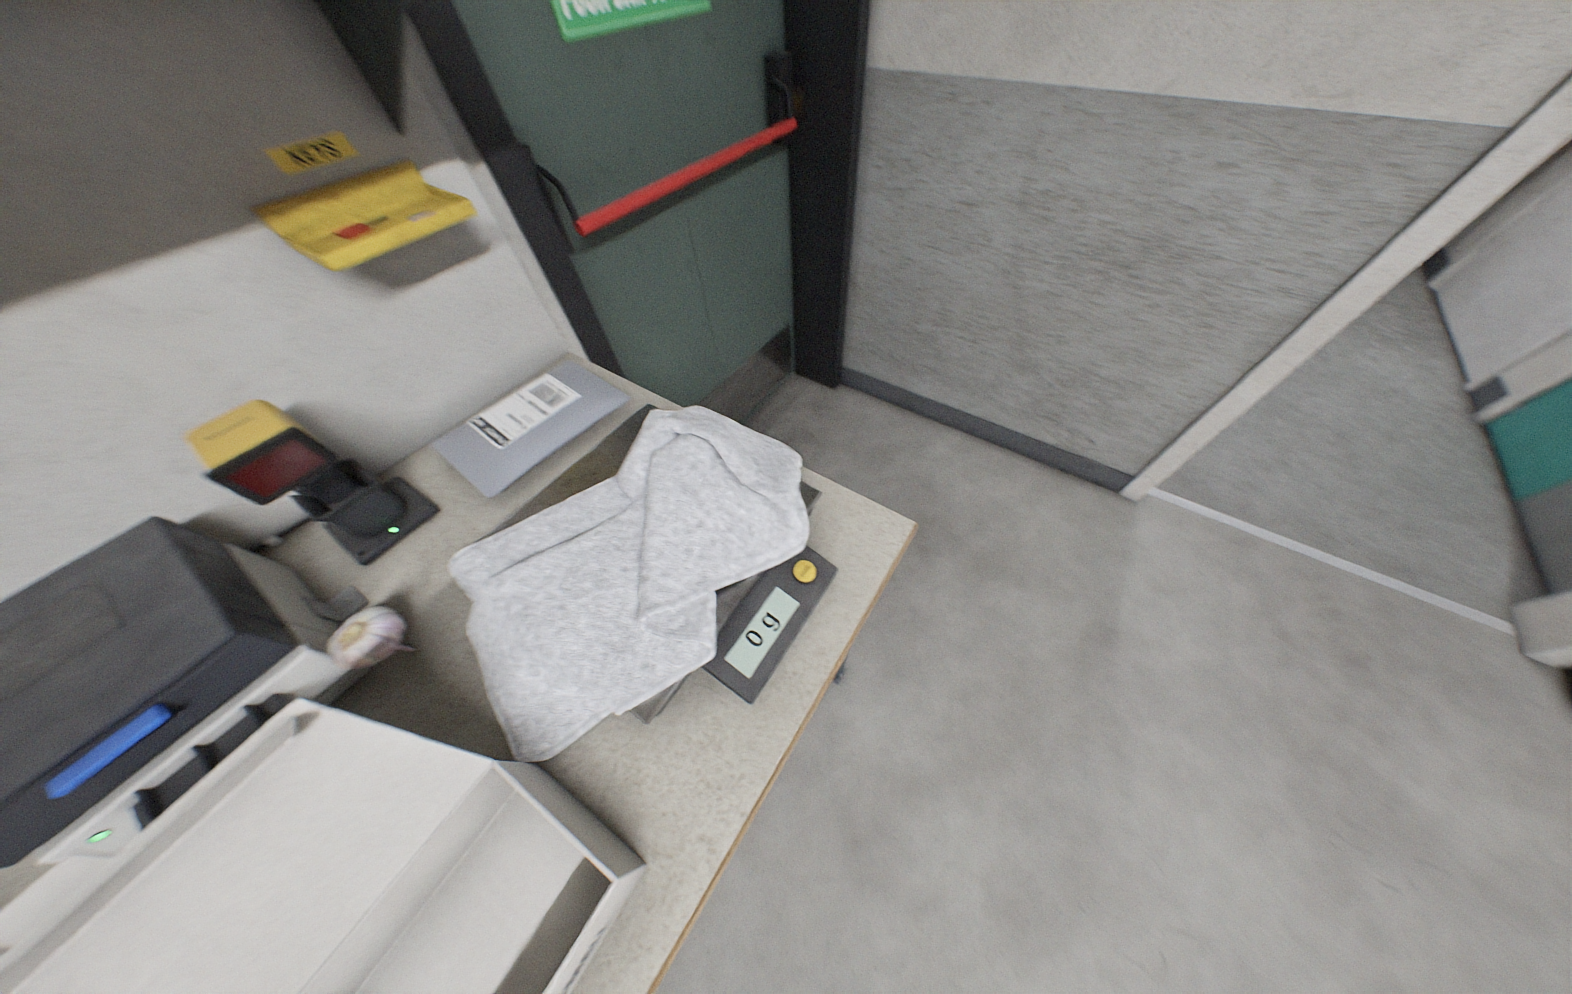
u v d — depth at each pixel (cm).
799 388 201.2
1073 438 155.4
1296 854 99.1
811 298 169.4
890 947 92.4
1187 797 106.0
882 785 109.4
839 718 118.8
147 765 32.9
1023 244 121.4
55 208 33.3
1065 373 140.4
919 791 108.4
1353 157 81.2
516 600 41.5
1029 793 107.5
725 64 102.5
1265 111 83.1
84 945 19.9
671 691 37.7
